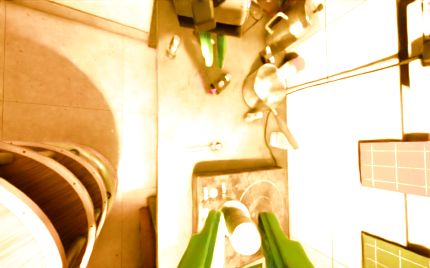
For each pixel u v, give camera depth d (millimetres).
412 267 338
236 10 201
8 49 843
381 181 381
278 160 601
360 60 427
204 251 71
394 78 371
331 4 491
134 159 1119
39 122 892
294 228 600
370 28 409
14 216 233
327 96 500
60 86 940
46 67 913
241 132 519
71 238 433
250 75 505
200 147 446
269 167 517
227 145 491
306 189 559
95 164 847
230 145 495
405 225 355
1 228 227
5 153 368
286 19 499
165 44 407
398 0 378
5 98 833
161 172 393
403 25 370
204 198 378
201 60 455
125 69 1108
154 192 1177
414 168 336
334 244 480
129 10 919
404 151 349
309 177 550
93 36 1025
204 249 72
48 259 250
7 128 834
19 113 856
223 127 485
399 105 364
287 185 623
